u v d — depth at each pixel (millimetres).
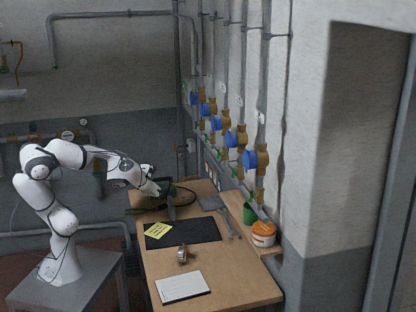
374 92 1355
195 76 2520
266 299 1735
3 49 2766
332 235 1549
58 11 2856
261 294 1759
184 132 3452
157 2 3013
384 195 1528
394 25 951
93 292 1927
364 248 1624
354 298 1725
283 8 1469
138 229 2220
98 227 3529
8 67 2819
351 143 1408
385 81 1350
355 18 1086
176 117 3396
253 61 1799
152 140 3416
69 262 1968
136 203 2474
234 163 2245
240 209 2023
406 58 1338
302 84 1406
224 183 2477
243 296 1749
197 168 3056
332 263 1608
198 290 1772
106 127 3265
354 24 1238
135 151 3412
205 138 2251
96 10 2921
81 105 3146
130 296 2976
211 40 2045
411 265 3252
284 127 1583
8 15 2782
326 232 1535
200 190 2614
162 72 3219
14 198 3282
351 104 1347
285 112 1558
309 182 1439
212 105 2164
